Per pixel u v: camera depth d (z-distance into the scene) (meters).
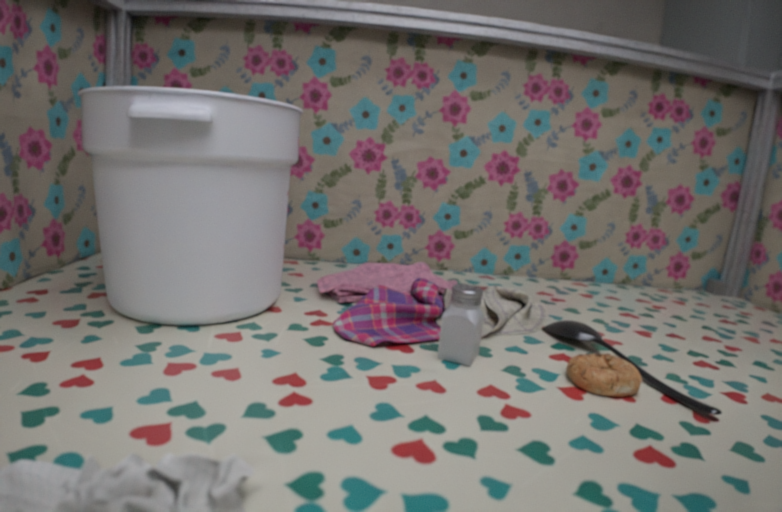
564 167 1.058
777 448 0.433
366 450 0.393
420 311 0.693
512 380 0.552
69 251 0.868
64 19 0.759
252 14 0.902
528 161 1.048
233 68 0.970
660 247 1.117
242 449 0.377
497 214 1.079
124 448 0.358
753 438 0.451
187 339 0.580
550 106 1.017
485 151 1.037
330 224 1.065
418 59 0.985
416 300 0.789
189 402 0.438
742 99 1.032
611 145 1.047
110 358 0.506
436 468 0.377
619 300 0.975
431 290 0.763
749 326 0.866
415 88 1.000
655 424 0.473
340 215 1.060
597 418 0.478
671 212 1.094
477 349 0.601
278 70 0.977
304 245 1.077
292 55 0.971
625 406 0.508
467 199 1.061
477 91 1.003
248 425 0.412
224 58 0.964
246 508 0.313
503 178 1.059
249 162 0.586
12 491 0.282
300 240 1.074
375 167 1.039
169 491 0.272
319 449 0.388
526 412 0.480
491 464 0.388
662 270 1.133
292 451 0.382
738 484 0.374
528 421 0.462
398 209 1.065
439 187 1.056
